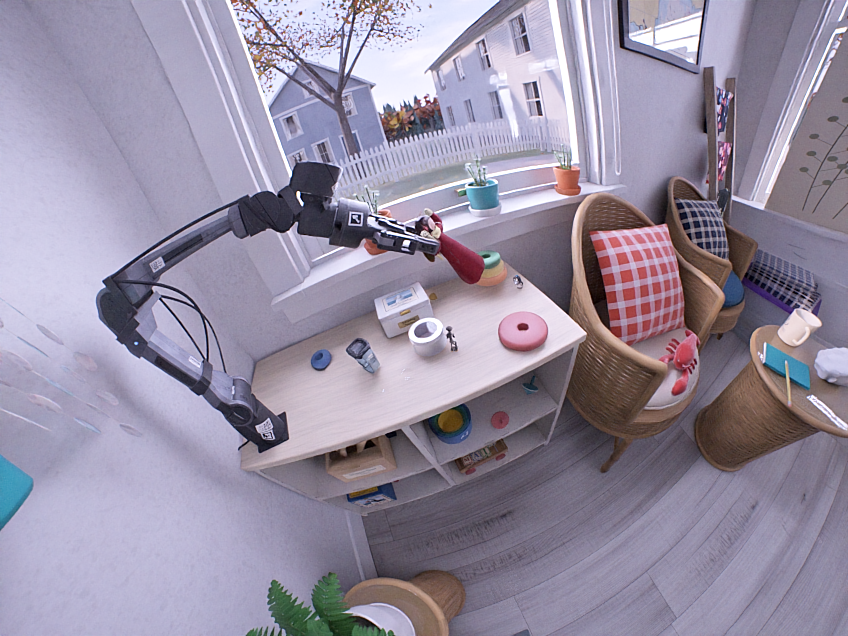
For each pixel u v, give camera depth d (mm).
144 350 221
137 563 111
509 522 704
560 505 696
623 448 600
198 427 347
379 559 664
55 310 122
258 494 419
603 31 346
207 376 318
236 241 479
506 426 673
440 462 637
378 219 394
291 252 554
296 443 435
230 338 589
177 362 268
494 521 721
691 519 439
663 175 761
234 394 363
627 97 510
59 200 126
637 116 562
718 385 731
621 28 342
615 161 613
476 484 851
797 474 320
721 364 790
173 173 313
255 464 402
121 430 176
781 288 551
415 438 507
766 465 403
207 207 400
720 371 770
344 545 600
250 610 195
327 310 680
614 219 680
